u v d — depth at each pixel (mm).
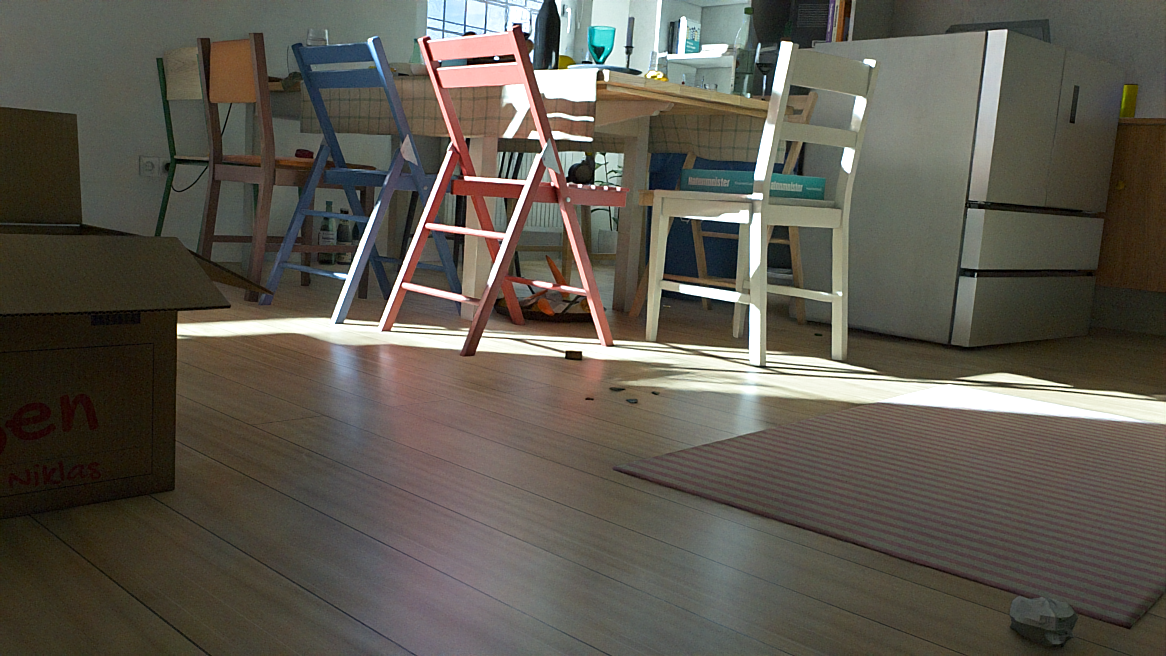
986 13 4674
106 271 1181
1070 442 2028
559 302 3467
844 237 2889
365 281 3546
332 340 2642
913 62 3380
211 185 3455
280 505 1331
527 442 1744
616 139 3907
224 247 4495
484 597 1084
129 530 1204
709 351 2912
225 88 3307
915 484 1634
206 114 3427
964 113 3252
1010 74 3188
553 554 1224
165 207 3823
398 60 5021
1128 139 3893
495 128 2959
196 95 3565
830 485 1593
